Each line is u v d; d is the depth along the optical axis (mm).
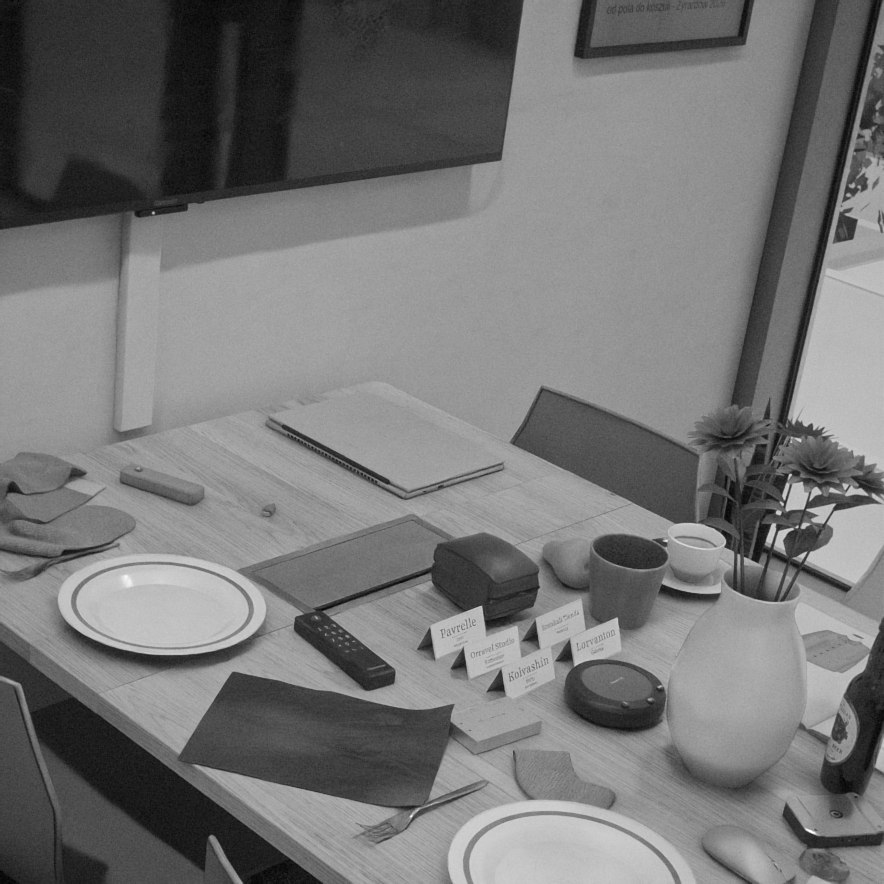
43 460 2564
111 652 2142
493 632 2301
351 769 1976
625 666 2193
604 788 1982
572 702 2134
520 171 3183
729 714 1954
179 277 2712
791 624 1960
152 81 2452
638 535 2619
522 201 3220
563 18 3103
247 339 2866
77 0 2316
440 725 2058
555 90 3164
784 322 3938
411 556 2465
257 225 2783
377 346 3096
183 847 2288
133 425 2733
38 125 2349
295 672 2151
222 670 2135
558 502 2690
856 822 1972
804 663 1978
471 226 3147
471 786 1972
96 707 2066
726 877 1881
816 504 1854
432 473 2686
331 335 3002
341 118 2733
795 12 3597
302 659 2181
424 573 2577
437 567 2350
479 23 2866
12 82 2295
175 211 2575
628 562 2397
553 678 2207
